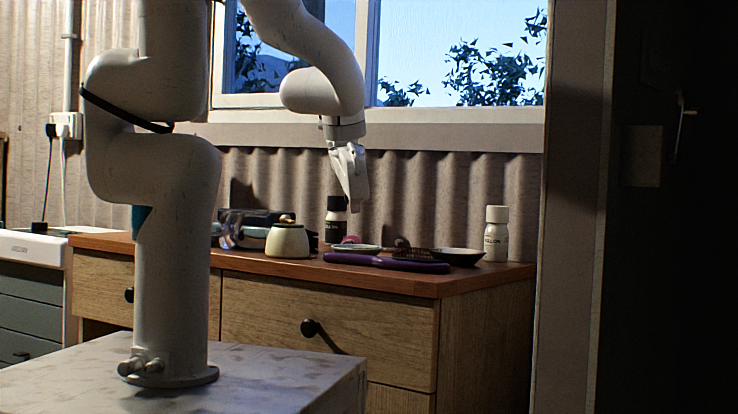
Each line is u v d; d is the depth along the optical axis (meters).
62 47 2.406
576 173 1.025
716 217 1.359
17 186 2.552
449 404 1.293
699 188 1.374
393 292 1.267
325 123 1.382
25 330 1.908
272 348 1.217
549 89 1.043
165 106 0.977
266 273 1.414
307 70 1.302
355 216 1.794
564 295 1.036
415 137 1.698
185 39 0.968
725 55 1.347
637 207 1.122
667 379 1.339
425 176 1.695
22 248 1.872
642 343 1.189
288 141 1.892
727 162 1.348
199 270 1.006
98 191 1.023
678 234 1.339
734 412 1.346
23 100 2.502
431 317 1.237
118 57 0.994
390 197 1.741
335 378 1.059
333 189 1.827
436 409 1.258
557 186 1.039
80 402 0.903
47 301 1.856
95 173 1.010
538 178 1.566
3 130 2.587
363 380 1.173
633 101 1.076
